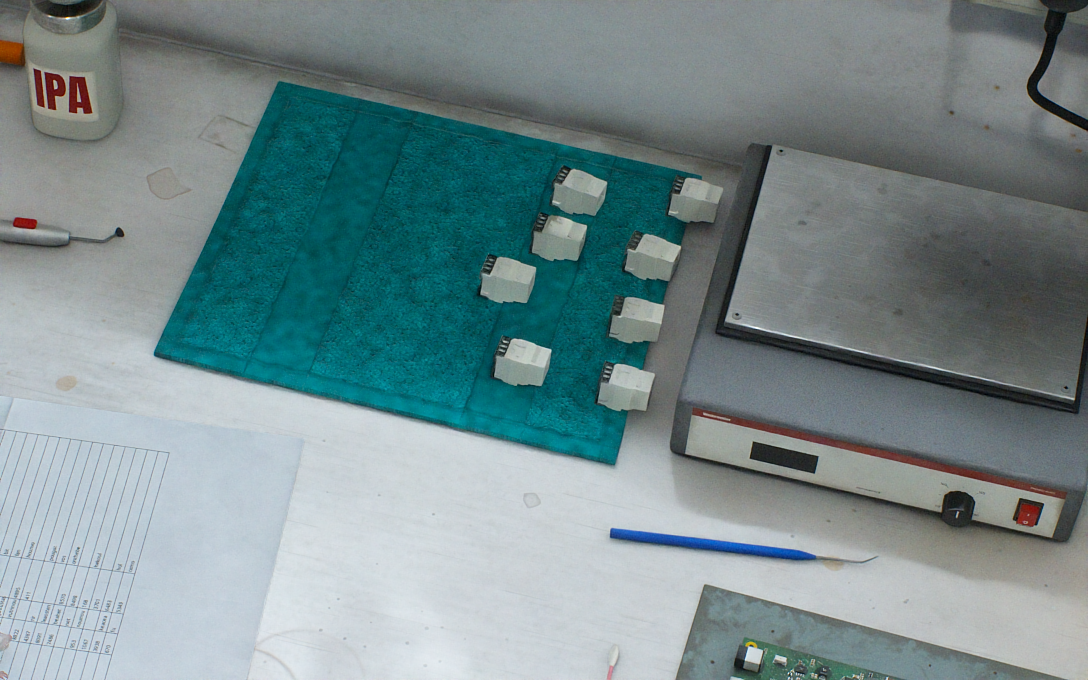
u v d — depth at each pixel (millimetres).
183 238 1631
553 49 1668
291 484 1512
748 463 1524
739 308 1534
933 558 1508
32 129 1683
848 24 1596
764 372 1514
